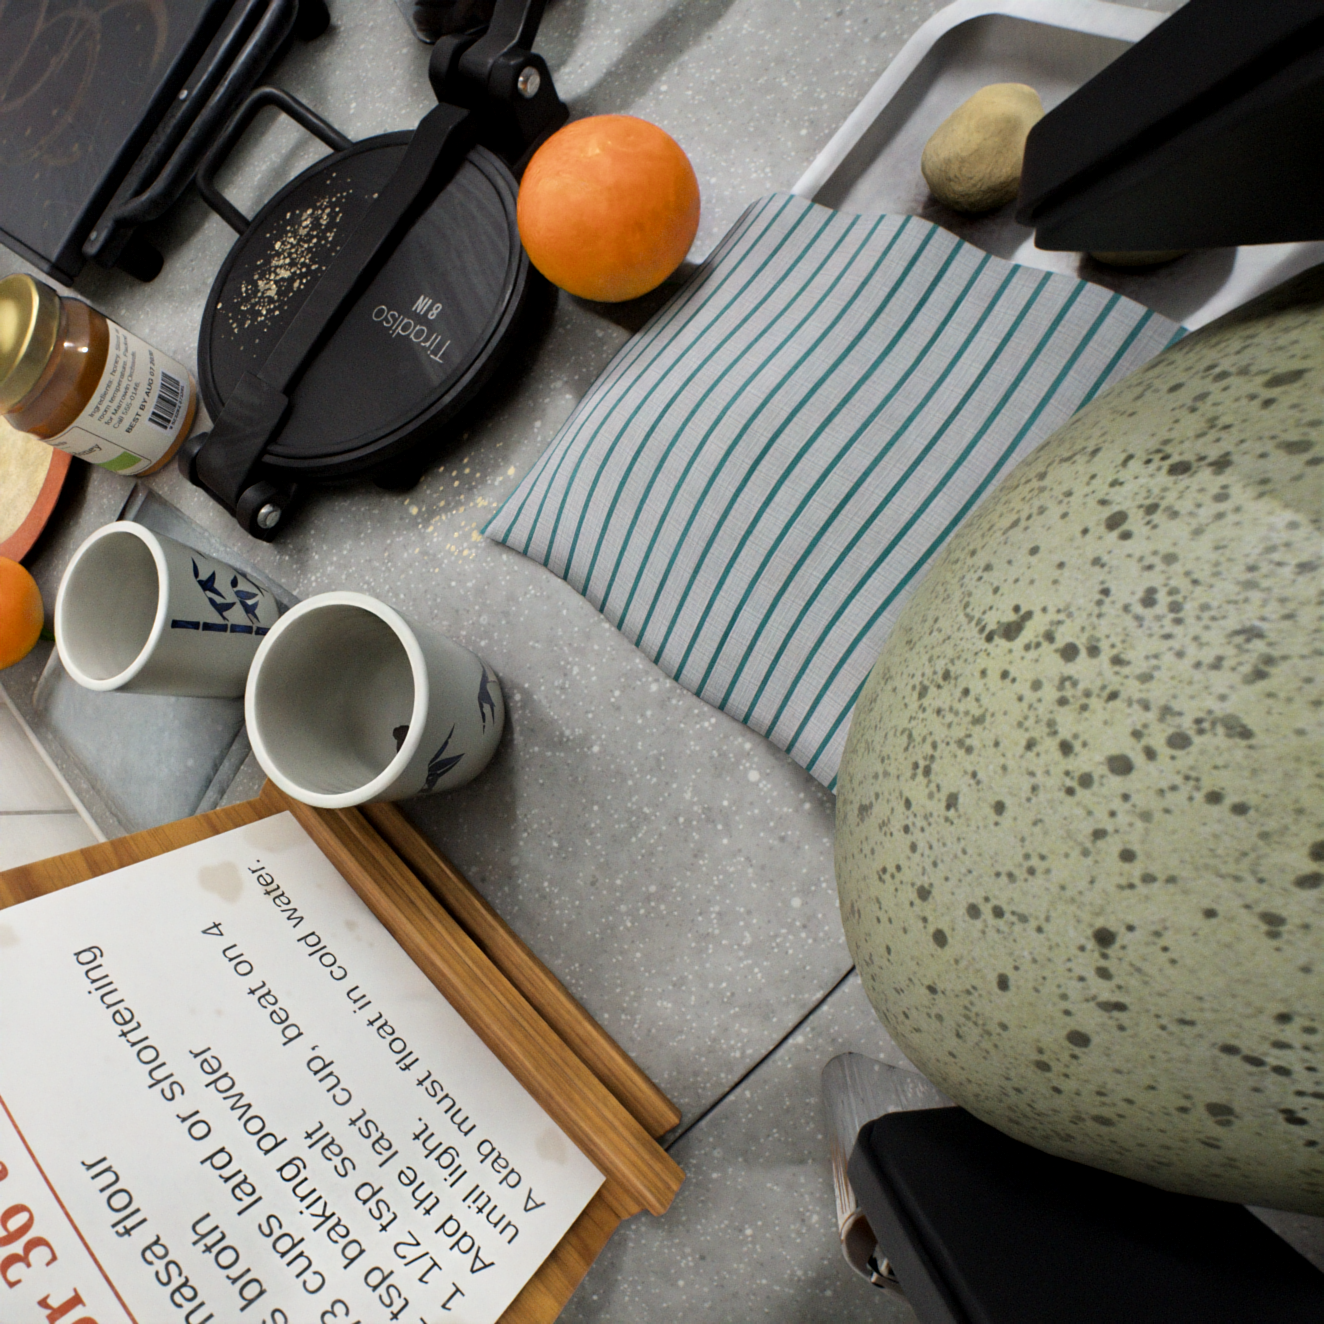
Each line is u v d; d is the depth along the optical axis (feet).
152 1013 0.777
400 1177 0.765
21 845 1.249
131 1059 0.726
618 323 1.029
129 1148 0.656
